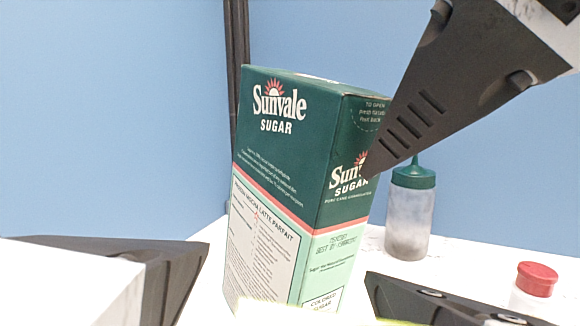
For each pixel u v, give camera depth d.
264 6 0.628
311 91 0.125
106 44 0.402
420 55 0.086
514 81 0.075
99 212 0.417
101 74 0.400
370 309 0.401
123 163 0.445
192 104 0.569
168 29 0.497
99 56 0.395
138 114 0.460
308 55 0.617
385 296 0.098
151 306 0.058
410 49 0.541
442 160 0.565
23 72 0.319
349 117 0.115
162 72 0.495
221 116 0.657
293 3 0.603
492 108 0.082
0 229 0.314
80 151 0.384
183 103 0.547
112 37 0.409
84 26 0.373
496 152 0.527
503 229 0.553
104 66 0.402
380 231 0.623
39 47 0.330
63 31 0.351
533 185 0.517
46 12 0.333
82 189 0.392
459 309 0.075
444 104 0.089
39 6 0.326
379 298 0.104
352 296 0.427
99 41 0.393
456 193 0.570
